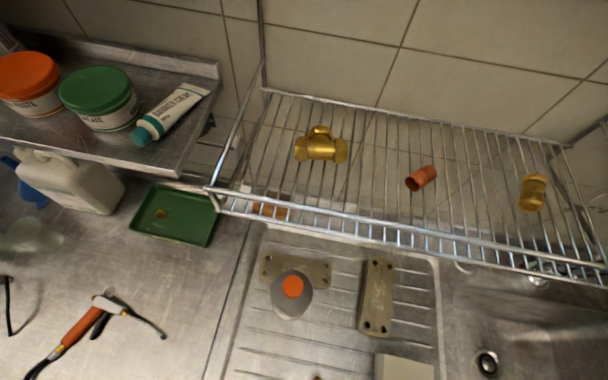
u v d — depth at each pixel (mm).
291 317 557
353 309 689
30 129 377
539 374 864
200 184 790
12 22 444
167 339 624
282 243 761
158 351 612
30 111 376
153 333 628
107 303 633
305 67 415
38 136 373
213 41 406
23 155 594
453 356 648
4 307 633
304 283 519
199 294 676
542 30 316
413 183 377
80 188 637
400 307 701
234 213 337
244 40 396
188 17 381
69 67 444
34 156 609
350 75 412
